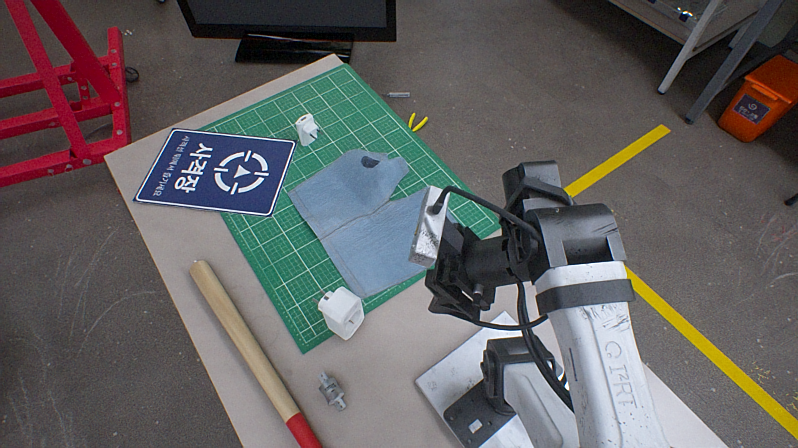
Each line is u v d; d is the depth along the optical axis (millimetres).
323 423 718
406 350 777
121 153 1024
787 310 1557
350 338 789
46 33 2447
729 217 1759
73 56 1767
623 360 355
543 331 790
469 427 690
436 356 770
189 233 909
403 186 957
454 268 519
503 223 504
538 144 1972
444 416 699
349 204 931
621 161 1914
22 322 1581
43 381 1474
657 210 1781
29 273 1682
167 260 877
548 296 390
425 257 471
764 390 1422
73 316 1590
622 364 354
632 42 2324
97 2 2589
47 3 1599
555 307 379
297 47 2318
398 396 737
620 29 2381
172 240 901
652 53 2276
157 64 2296
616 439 335
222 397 741
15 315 1596
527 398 523
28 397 1448
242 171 984
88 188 1887
